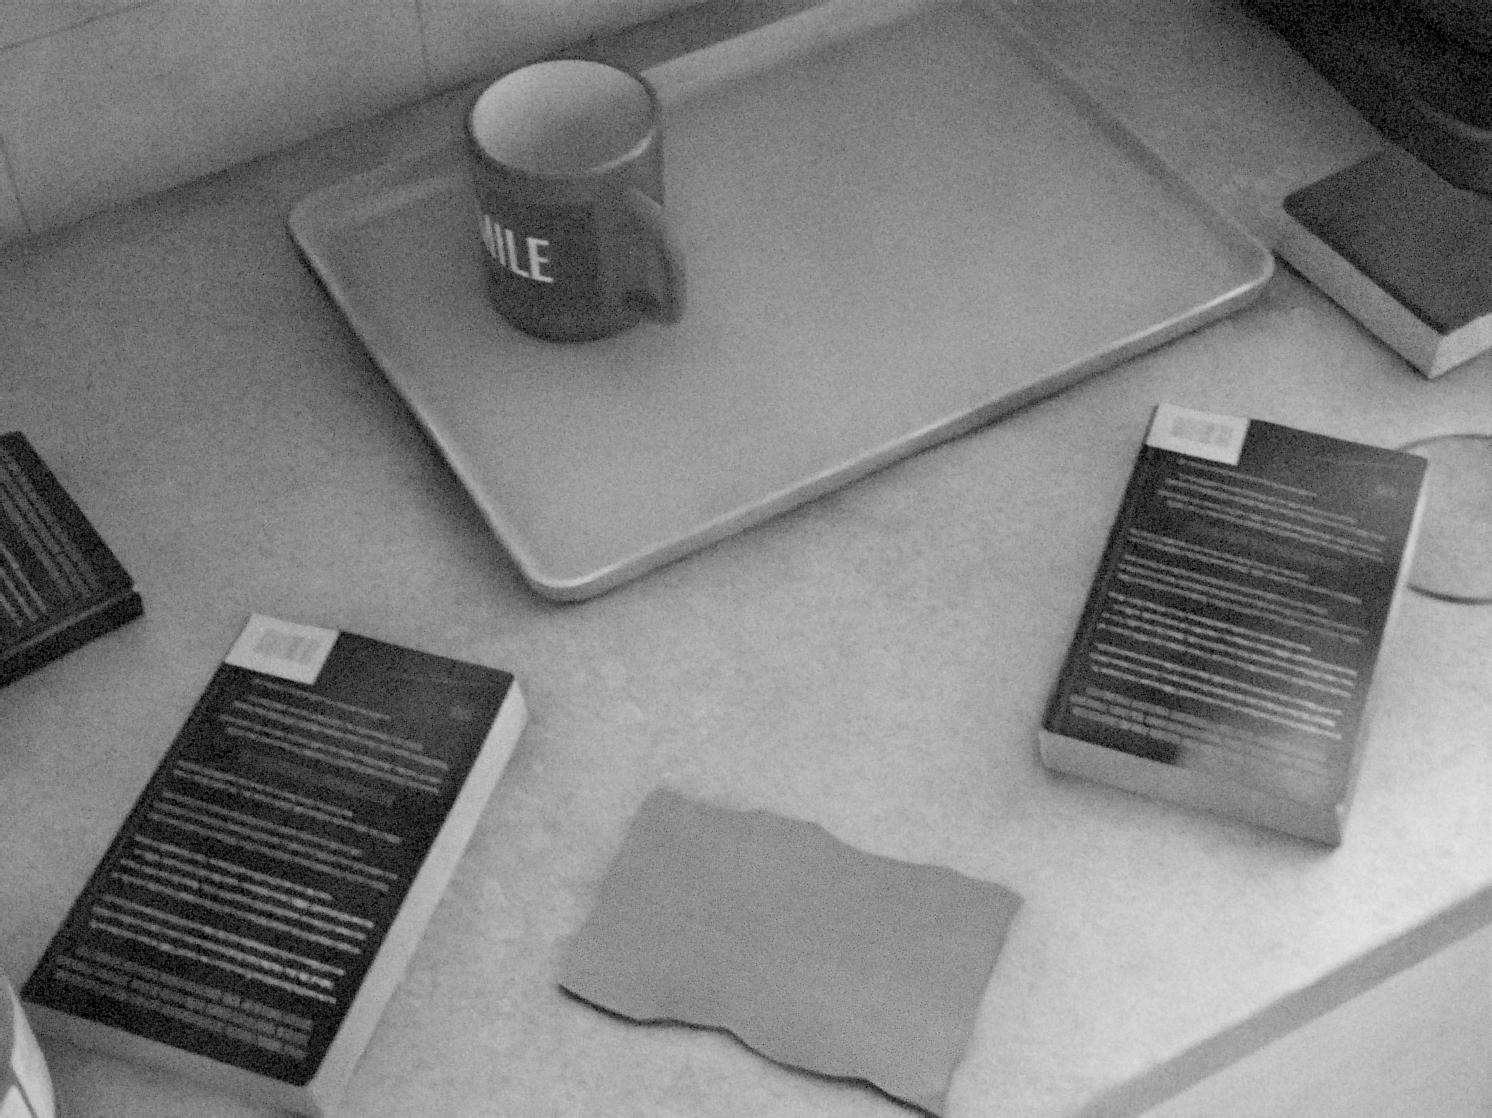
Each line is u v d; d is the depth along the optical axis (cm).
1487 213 103.7
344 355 103.8
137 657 92.9
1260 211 108.8
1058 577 94.6
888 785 88.2
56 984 80.8
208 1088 80.5
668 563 95.5
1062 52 116.8
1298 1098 98.7
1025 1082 80.0
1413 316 100.2
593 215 97.8
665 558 94.4
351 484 98.8
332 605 94.5
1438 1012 100.3
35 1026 81.7
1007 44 115.9
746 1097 79.9
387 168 109.1
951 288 105.4
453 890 85.5
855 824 87.0
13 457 97.4
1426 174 105.4
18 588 92.6
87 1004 80.2
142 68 106.4
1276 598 90.9
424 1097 80.1
